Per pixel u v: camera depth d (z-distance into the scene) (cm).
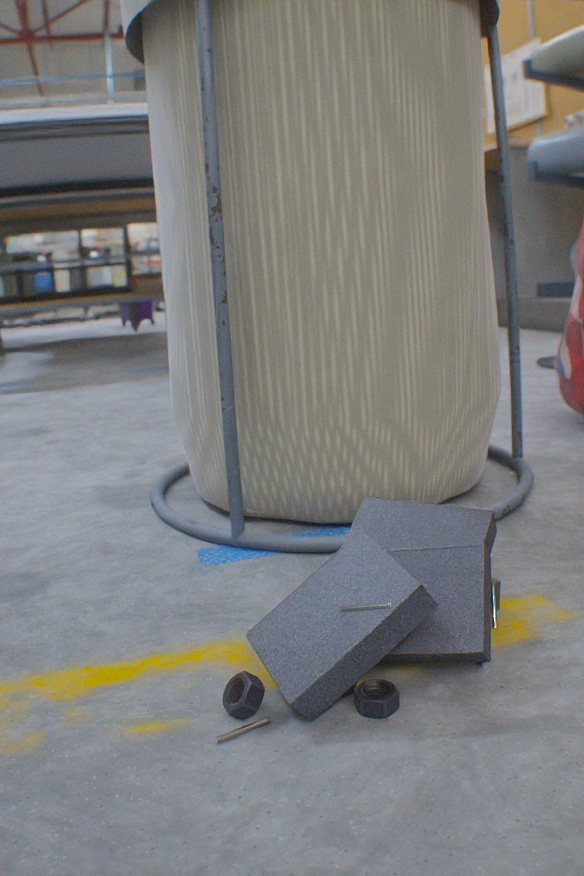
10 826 30.8
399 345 64.5
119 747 37.1
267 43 58.1
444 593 42.1
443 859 27.7
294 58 58.2
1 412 157.1
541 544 61.7
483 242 69.2
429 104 62.0
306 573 59.7
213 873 27.9
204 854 29.0
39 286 654.9
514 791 31.5
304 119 59.6
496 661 43.4
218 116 62.2
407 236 63.2
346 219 61.7
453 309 66.6
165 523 74.8
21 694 42.7
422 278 64.5
